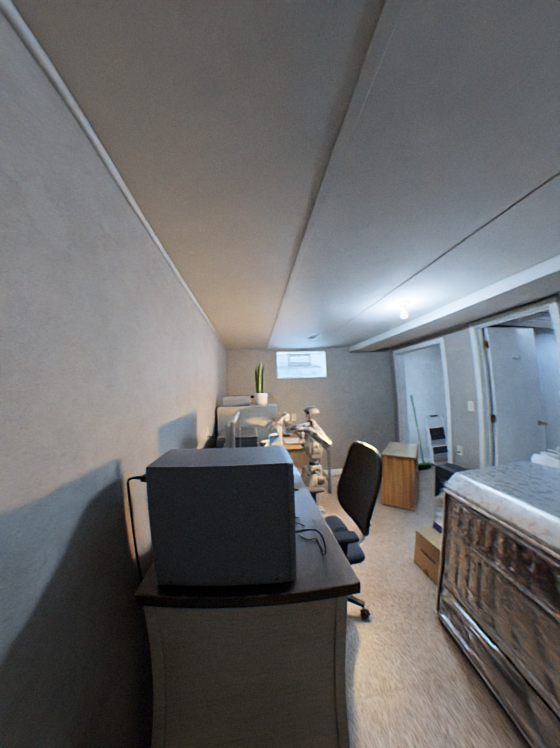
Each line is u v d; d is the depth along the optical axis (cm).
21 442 29.5
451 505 100.7
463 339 223.8
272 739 45.5
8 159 24.8
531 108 36.3
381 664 79.6
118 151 45.6
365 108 38.9
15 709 24.6
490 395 201.2
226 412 221.1
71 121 34.3
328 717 47.1
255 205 70.9
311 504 95.6
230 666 47.1
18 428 29.2
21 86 26.2
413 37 28.2
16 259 28.2
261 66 31.6
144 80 32.0
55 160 32.3
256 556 52.3
